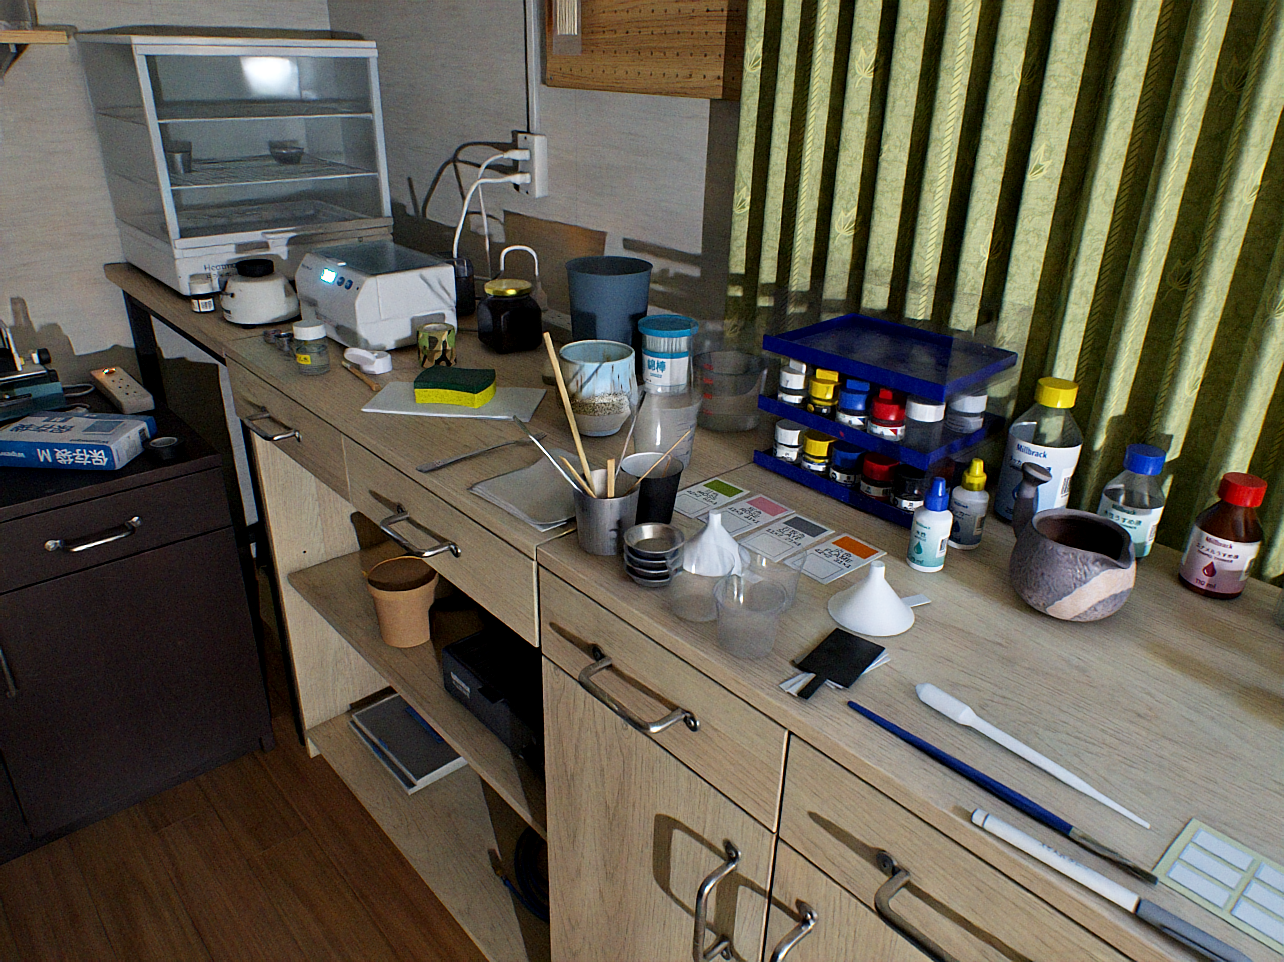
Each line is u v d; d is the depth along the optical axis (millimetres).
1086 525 742
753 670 648
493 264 1669
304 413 1140
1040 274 884
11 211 1629
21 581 1272
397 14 1679
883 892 553
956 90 878
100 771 1443
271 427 1251
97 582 1342
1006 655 671
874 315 1015
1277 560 778
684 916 785
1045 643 685
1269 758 578
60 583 1308
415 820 1440
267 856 1452
